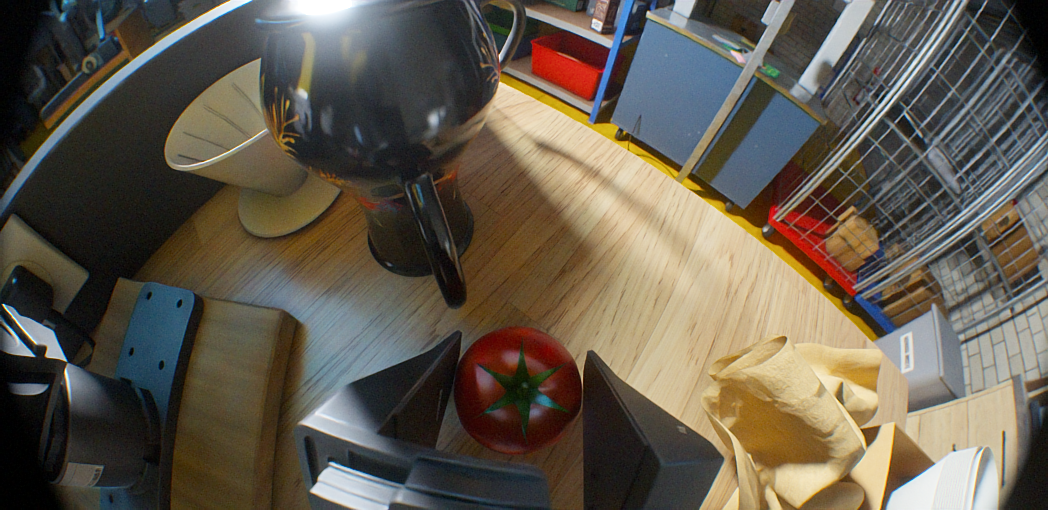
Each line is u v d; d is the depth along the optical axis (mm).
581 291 190
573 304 185
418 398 83
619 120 1590
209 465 86
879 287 1023
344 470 51
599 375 114
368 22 62
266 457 104
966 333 696
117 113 84
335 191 198
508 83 1922
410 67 73
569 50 1919
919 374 618
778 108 1008
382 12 60
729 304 198
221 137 151
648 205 236
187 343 110
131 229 123
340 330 157
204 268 157
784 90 933
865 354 129
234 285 156
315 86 66
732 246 227
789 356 108
